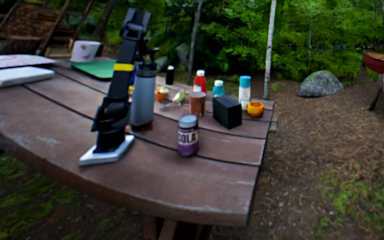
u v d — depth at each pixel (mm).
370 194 399
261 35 3359
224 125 373
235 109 425
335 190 460
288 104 2059
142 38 267
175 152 169
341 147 939
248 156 253
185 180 116
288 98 2354
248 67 3699
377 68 2097
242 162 224
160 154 143
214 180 143
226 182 148
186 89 580
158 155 138
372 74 4106
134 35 241
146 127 192
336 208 338
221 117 392
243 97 586
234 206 103
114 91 138
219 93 549
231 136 327
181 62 2638
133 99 196
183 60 2663
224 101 441
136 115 182
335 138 1104
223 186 136
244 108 564
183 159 162
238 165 209
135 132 156
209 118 393
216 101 431
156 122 232
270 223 246
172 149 176
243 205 109
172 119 288
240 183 156
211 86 2159
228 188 136
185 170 137
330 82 2916
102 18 1945
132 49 221
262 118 517
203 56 3677
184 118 232
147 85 244
